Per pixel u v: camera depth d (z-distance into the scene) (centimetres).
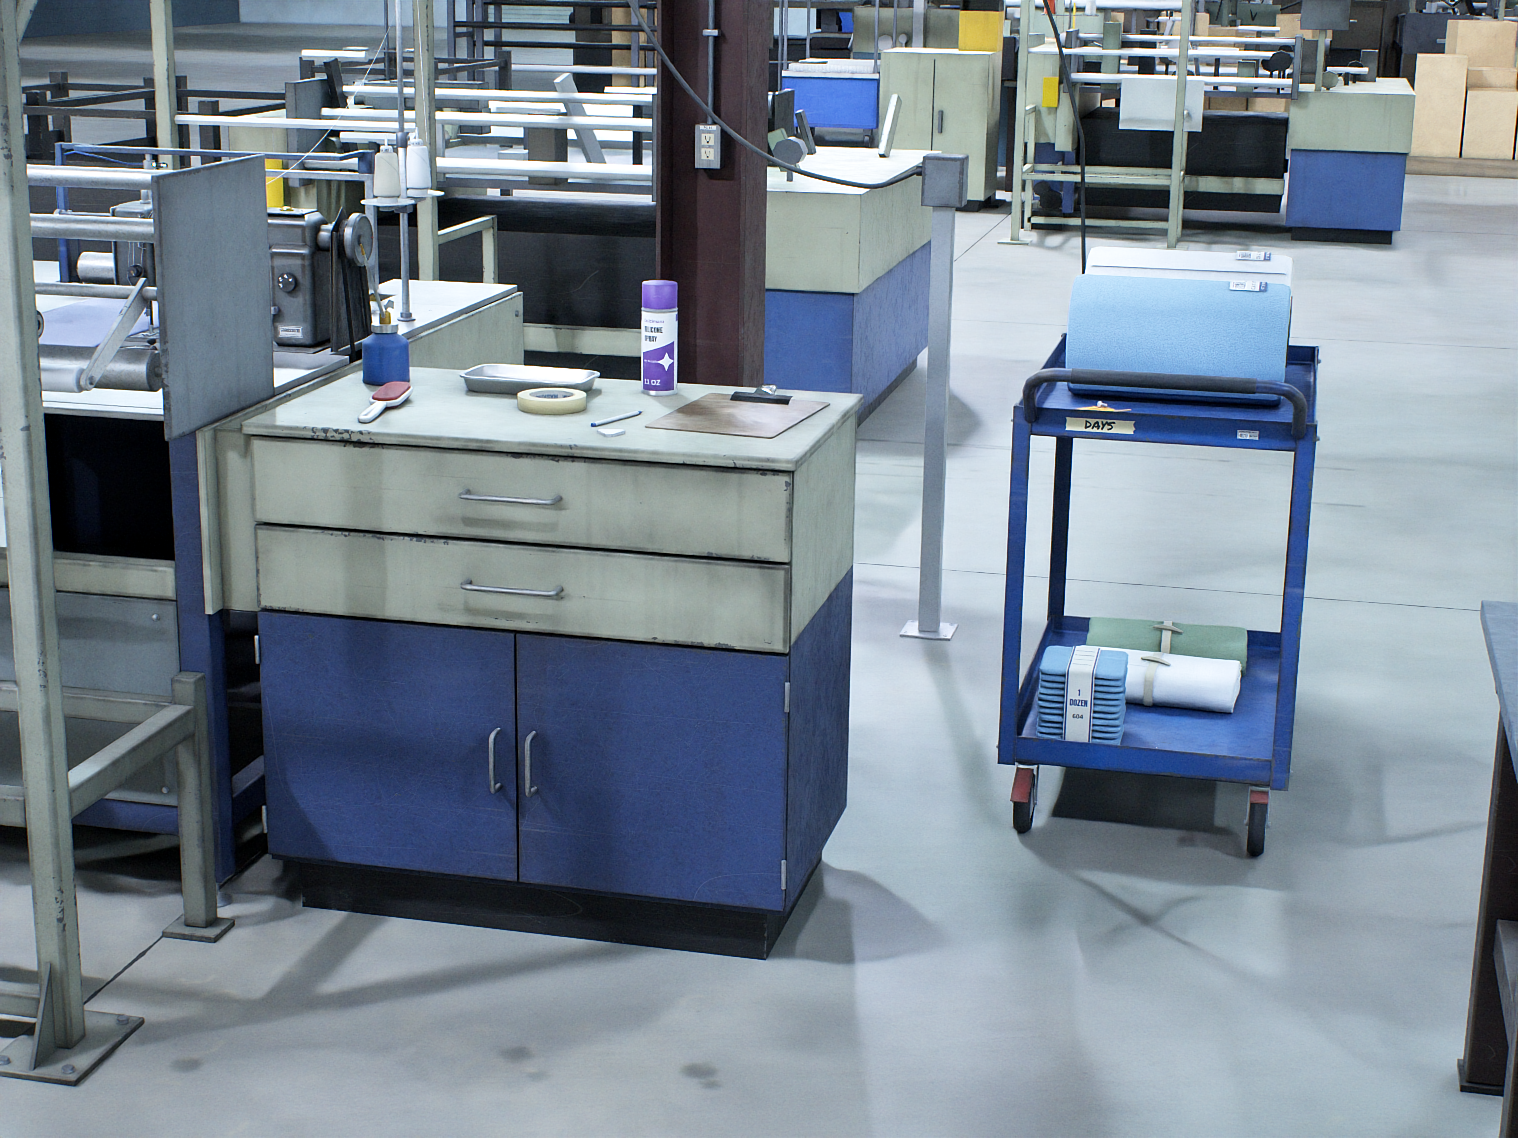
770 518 369.6
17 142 323.5
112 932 402.4
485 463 378.7
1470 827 460.0
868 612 600.1
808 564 385.5
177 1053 359.6
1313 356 499.4
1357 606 612.4
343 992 381.1
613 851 391.2
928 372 564.8
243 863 433.0
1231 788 479.2
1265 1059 363.0
